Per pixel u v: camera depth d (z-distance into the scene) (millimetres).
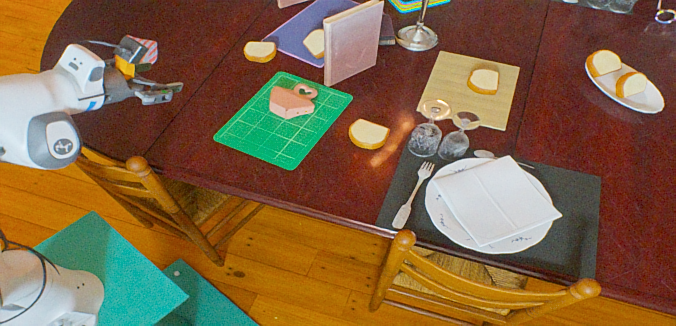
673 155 1127
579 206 1033
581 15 1438
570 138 1149
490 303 960
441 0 1438
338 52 1131
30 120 687
